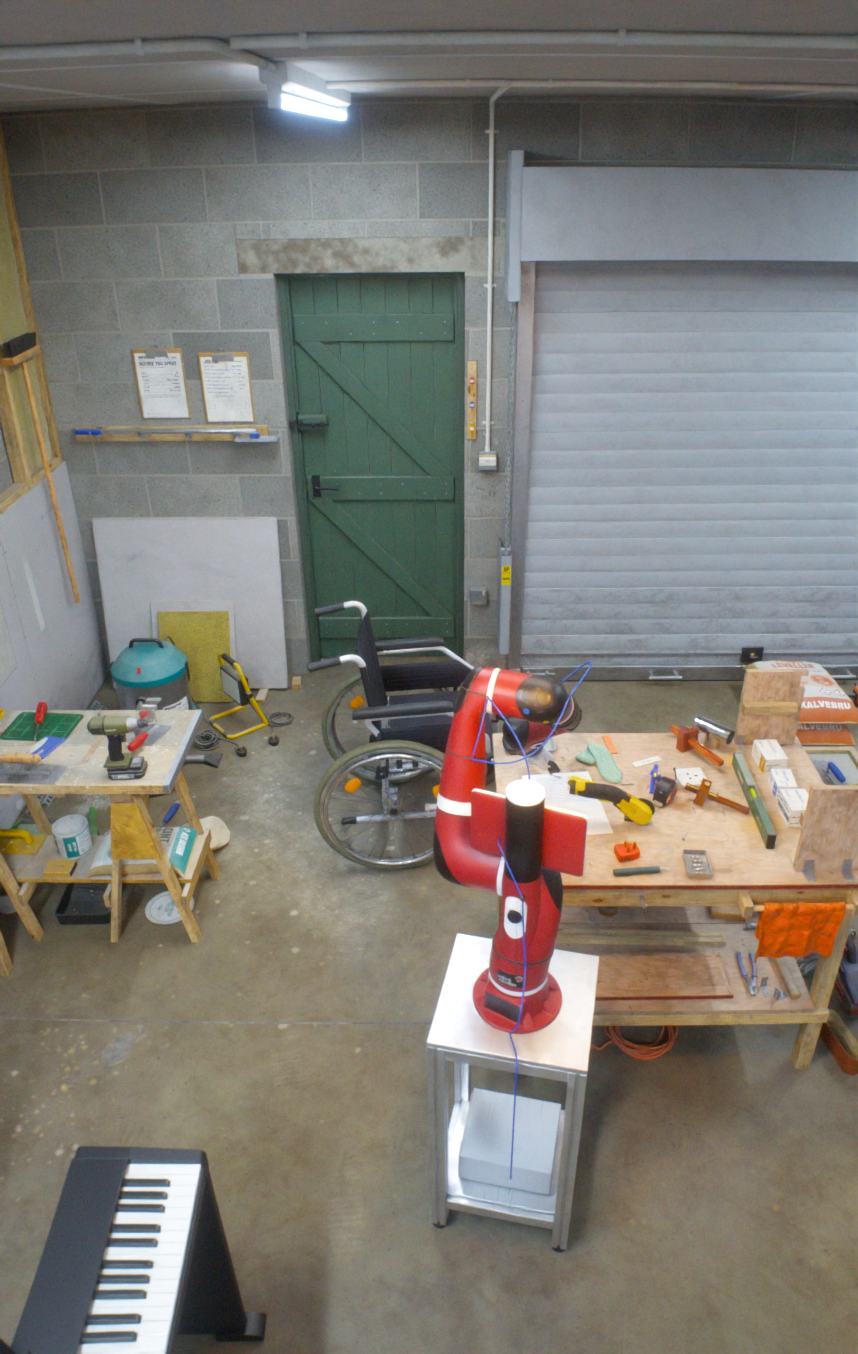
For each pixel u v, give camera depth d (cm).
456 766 211.3
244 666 487.4
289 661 505.1
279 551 474.6
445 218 401.2
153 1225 173.9
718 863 255.2
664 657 491.5
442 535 488.0
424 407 456.7
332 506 479.1
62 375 434.4
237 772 429.3
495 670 209.5
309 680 502.1
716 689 489.1
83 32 138.8
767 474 447.7
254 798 412.1
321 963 328.9
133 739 322.8
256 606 476.9
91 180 394.9
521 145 387.2
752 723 301.1
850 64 203.9
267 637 482.1
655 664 493.9
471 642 498.2
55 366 432.4
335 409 457.7
